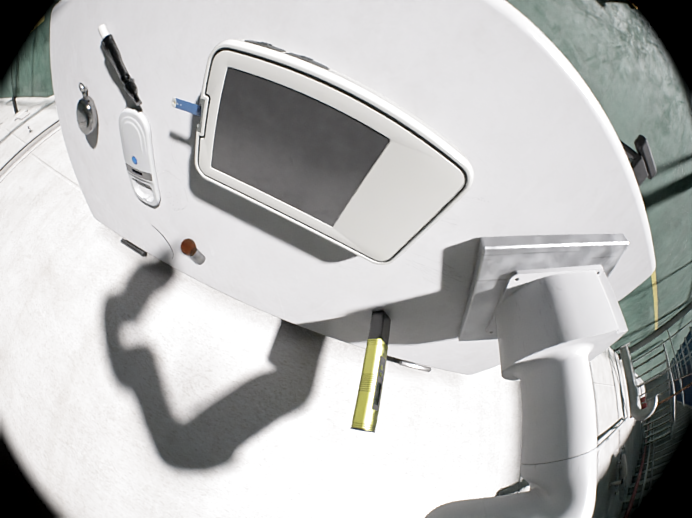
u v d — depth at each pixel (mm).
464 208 166
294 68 96
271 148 135
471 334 279
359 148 126
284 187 157
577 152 97
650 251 106
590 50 200
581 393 98
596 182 103
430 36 84
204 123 125
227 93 108
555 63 64
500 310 210
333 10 81
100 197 254
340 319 345
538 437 107
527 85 84
